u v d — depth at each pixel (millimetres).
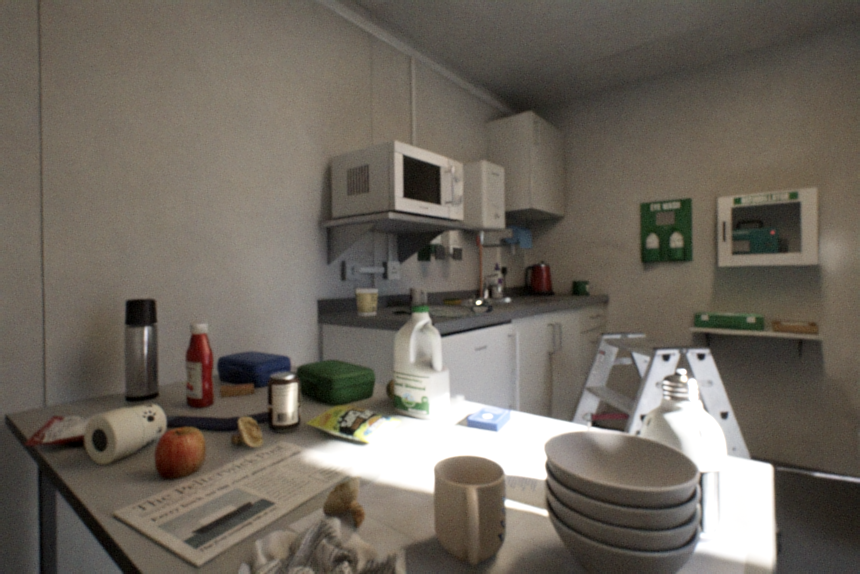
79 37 1168
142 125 1284
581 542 416
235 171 1508
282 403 866
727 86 2501
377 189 1623
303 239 1727
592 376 1989
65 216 1141
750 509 571
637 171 2807
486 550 462
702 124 2580
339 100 1880
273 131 1626
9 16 1060
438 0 1952
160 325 1317
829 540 1677
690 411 525
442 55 2444
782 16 2113
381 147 1608
